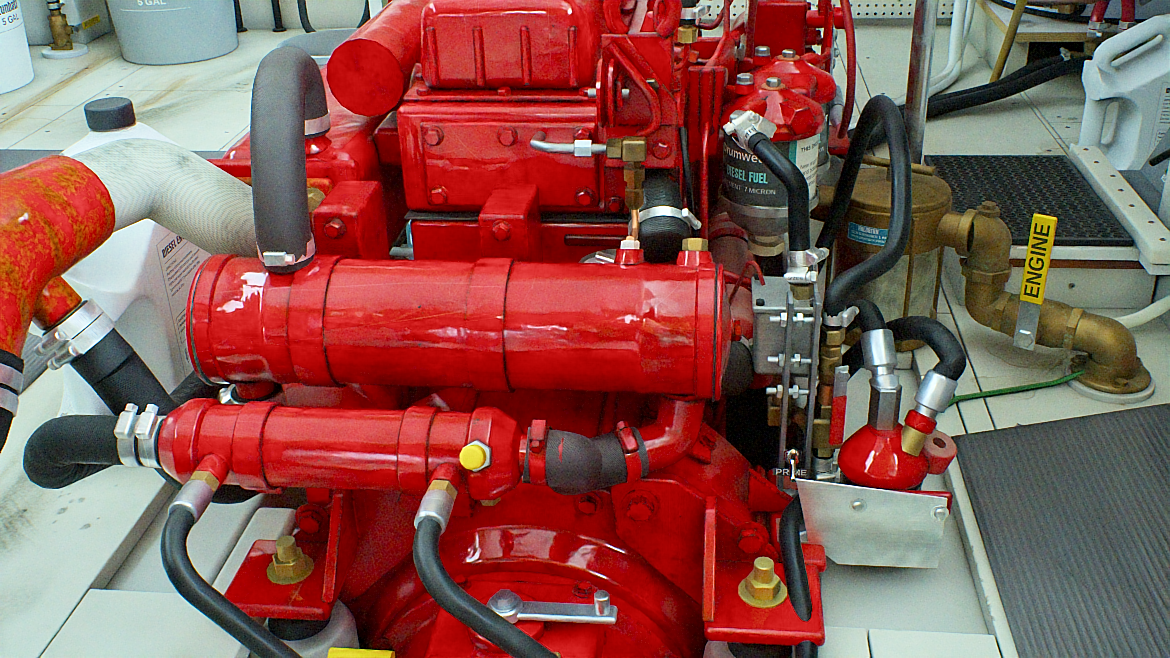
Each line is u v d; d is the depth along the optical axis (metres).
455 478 0.808
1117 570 0.977
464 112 0.981
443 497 0.784
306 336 0.891
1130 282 1.386
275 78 0.922
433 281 0.894
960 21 2.305
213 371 0.920
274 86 0.914
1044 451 1.135
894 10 2.668
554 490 0.890
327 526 0.997
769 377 1.231
